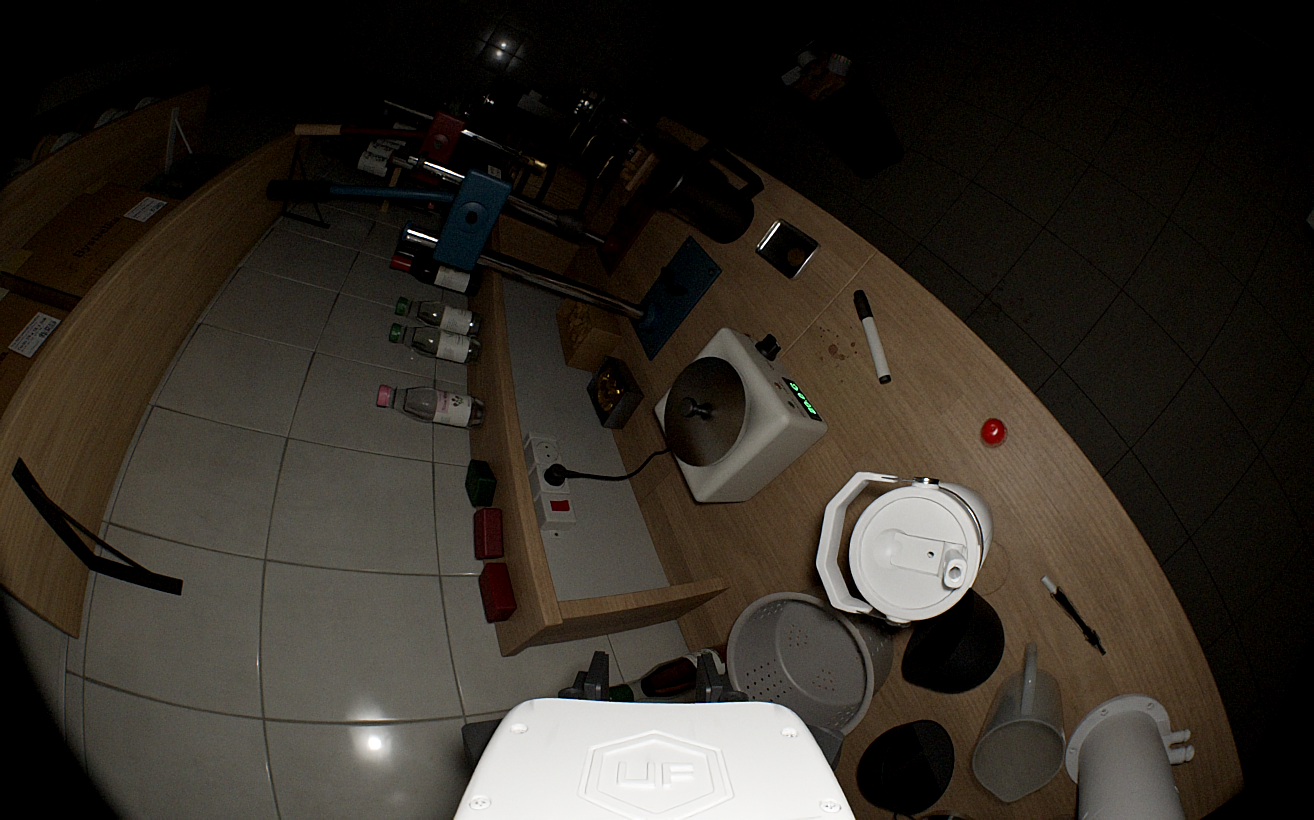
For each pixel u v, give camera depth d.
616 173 1.381
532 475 0.651
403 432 0.604
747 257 0.700
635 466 0.816
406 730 0.298
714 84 2.461
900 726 0.303
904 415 0.448
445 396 0.569
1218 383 0.438
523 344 0.932
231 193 0.396
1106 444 0.709
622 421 0.857
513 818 0.051
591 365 0.980
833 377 0.534
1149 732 0.100
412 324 0.790
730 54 2.403
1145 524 0.565
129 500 0.194
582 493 0.719
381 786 0.226
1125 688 0.162
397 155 0.669
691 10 2.541
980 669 0.243
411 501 0.531
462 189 0.502
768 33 2.129
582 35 2.505
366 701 0.293
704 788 0.068
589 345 0.927
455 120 0.663
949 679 0.254
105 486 0.160
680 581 0.660
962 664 0.249
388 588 0.417
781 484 0.560
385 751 0.262
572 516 0.621
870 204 1.444
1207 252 0.459
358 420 0.555
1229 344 0.410
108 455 0.172
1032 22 0.847
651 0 2.434
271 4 0.848
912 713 0.331
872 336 0.483
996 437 0.324
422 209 1.160
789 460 0.524
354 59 1.880
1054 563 0.275
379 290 0.786
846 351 0.526
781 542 0.537
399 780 0.245
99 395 0.155
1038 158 0.918
